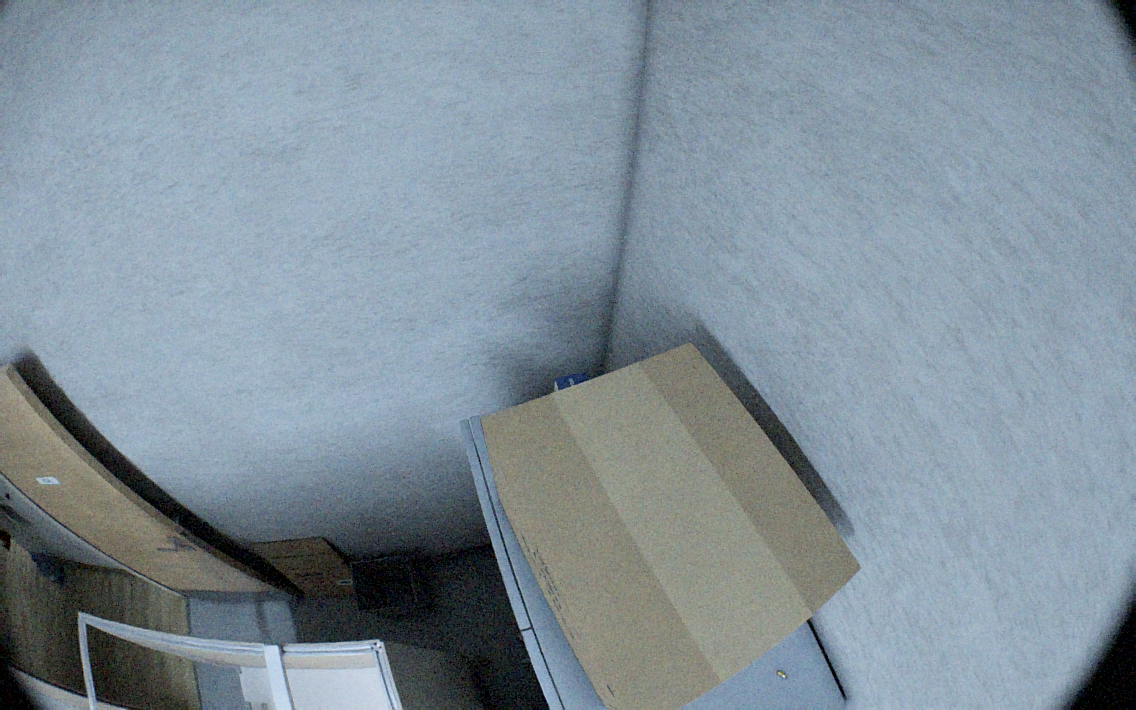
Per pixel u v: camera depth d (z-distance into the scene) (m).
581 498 0.426
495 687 1.609
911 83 0.249
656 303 0.893
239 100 0.500
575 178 0.836
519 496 0.426
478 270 0.918
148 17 0.306
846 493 0.440
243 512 1.294
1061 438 0.144
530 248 0.922
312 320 0.853
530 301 1.027
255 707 0.800
